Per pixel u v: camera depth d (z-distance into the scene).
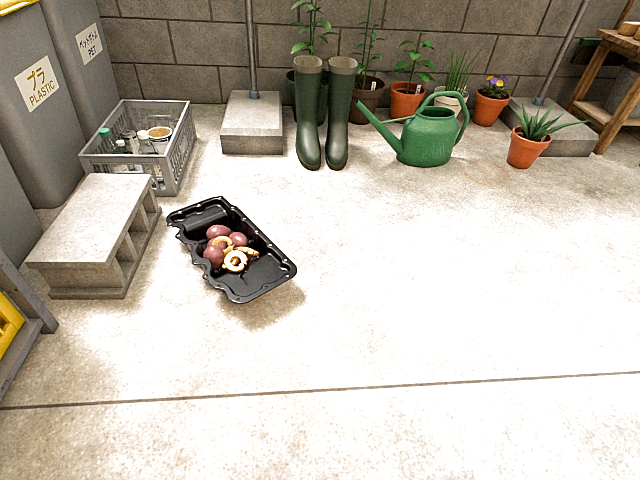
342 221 1.284
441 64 1.887
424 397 0.838
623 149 1.821
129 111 1.545
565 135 1.656
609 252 1.244
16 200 1.027
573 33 1.653
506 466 0.743
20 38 1.029
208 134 1.689
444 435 0.780
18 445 0.720
